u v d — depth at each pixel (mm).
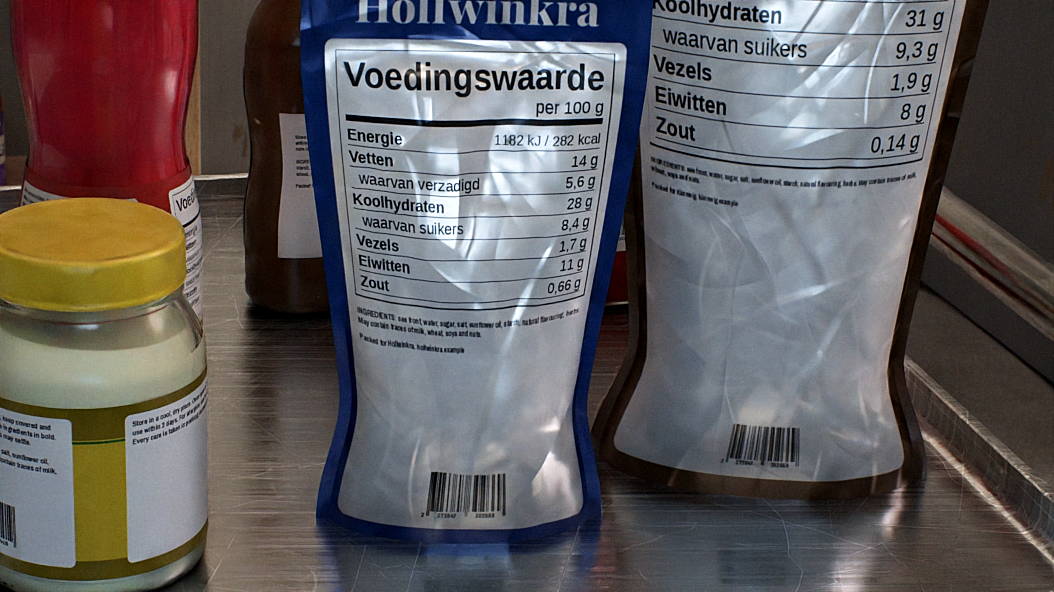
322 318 1106
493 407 871
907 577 894
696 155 897
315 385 1035
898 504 951
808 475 945
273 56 1060
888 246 909
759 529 925
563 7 852
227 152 3351
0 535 843
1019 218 3297
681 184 904
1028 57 3240
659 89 899
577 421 911
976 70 3378
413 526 901
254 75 1071
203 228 1211
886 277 912
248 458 965
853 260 902
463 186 854
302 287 1099
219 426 992
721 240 903
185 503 853
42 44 965
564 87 858
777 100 884
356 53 851
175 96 990
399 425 878
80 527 832
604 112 862
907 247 918
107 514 832
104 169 986
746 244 900
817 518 936
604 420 974
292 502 930
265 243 1094
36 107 983
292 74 1061
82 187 987
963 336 3408
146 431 828
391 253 859
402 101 851
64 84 969
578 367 895
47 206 858
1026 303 944
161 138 993
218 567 879
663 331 930
